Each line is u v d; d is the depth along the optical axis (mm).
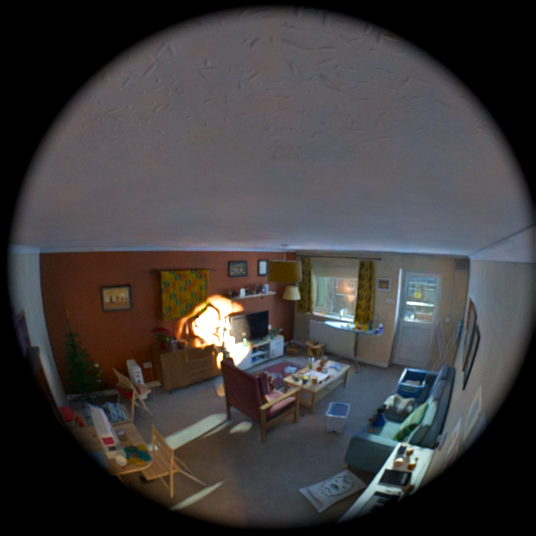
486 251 1086
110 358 2901
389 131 123
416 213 385
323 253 5419
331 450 2186
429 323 3980
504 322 591
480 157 115
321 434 2531
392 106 94
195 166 207
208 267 4226
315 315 5613
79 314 2562
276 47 61
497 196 182
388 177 216
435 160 149
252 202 391
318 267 5594
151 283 3459
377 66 64
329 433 2538
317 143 158
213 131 139
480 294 1498
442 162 148
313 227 767
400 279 4311
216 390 3608
